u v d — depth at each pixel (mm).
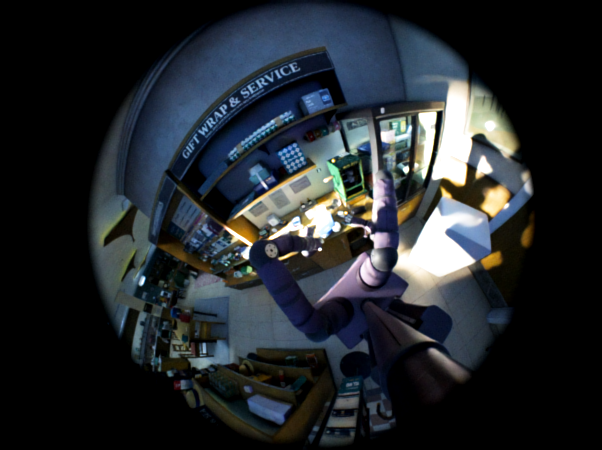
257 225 1289
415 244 1035
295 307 264
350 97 550
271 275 270
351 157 724
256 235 1238
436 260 673
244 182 884
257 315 1454
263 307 1524
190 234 1070
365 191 878
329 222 891
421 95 334
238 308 1661
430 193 897
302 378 405
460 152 330
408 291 882
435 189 797
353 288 482
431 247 662
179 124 329
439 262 646
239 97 298
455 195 544
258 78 253
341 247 1048
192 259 1206
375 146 509
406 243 1222
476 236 261
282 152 655
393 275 426
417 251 856
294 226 1027
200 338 822
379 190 399
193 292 2733
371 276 384
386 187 376
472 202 367
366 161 992
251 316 1470
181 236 1028
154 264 2760
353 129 741
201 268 1302
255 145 521
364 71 362
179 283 3070
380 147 512
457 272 599
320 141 790
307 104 429
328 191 1180
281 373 463
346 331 361
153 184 474
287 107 548
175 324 976
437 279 740
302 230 1017
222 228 1170
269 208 1160
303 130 701
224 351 1029
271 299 1578
